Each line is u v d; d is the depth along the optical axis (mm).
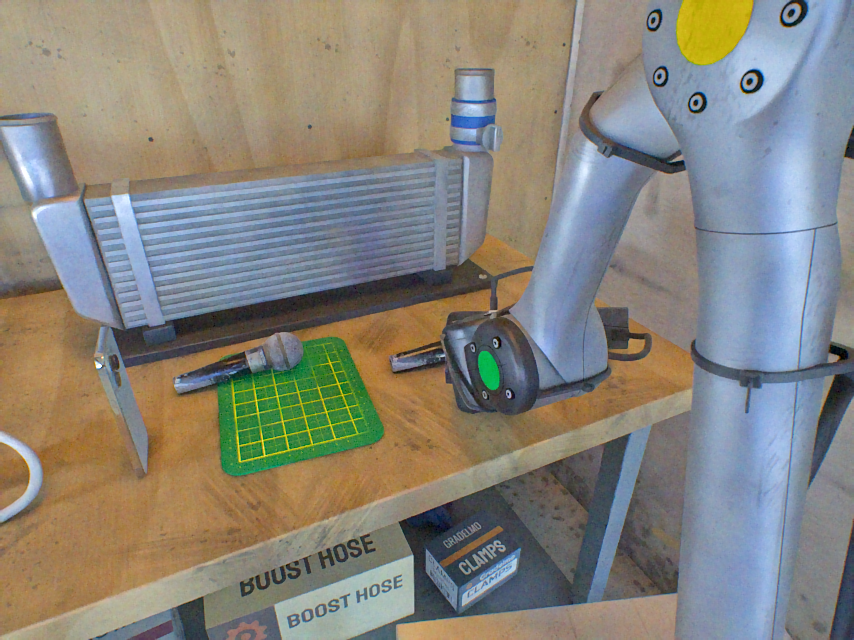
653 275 1156
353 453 571
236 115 970
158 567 451
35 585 436
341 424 607
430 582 1117
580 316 310
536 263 307
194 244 709
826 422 234
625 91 234
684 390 670
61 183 623
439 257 882
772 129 159
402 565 969
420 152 843
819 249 176
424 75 1086
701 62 167
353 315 828
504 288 925
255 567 482
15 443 507
